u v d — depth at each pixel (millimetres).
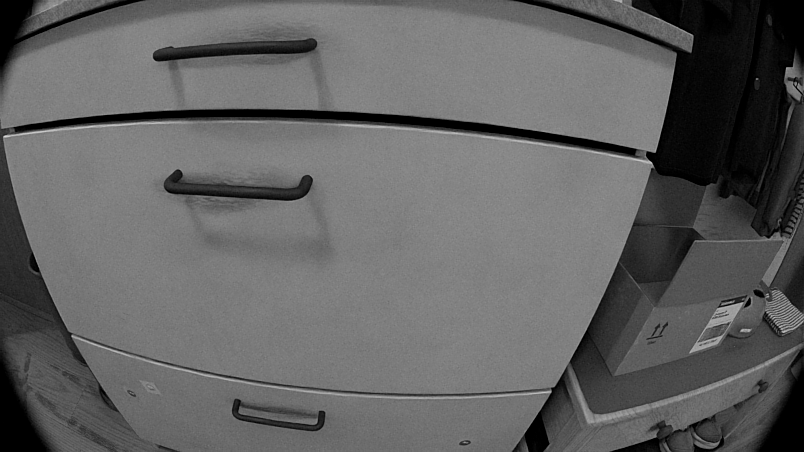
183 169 319
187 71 277
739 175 554
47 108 270
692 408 505
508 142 321
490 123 312
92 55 254
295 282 384
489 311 411
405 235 361
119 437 641
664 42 267
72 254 362
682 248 661
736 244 366
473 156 326
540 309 415
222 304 398
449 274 384
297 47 247
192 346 434
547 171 334
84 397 696
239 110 581
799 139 478
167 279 380
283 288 387
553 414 576
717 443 664
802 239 862
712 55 395
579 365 530
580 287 403
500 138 320
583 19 267
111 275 378
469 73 292
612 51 280
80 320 421
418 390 477
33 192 316
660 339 454
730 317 474
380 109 304
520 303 408
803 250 894
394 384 468
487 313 413
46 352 761
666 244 649
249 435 546
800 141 476
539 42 279
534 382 485
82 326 427
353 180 333
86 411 661
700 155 463
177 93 285
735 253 376
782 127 555
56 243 353
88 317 416
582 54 282
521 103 304
